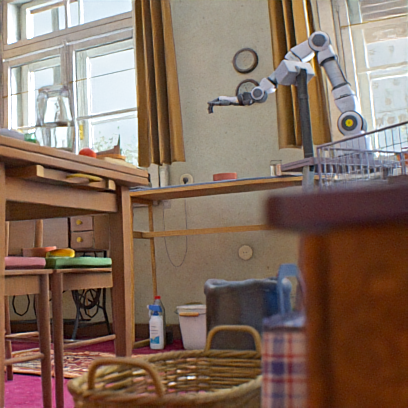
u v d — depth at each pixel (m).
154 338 3.331
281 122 3.269
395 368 0.311
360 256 0.328
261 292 1.390
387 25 3.229
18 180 1.653
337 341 0.330
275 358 0.807
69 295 4.211
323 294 0.342
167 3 3.741
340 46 3.390
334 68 2.823
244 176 3.615
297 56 2.915
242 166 3.627
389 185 0.321
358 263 0.328
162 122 3.687
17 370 2.682
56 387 1.886
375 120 3.231
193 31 3.881
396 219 0.319
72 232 3.550
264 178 3.069
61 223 3.622
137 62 3.844
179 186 3.301
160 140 3.643
